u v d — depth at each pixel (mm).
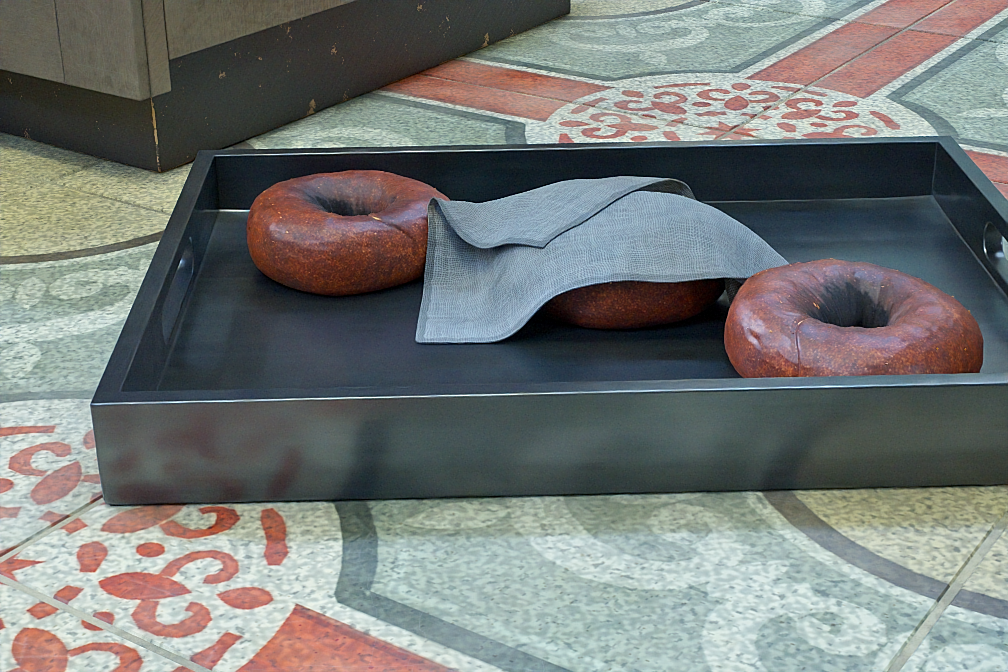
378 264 850
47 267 938
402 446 687
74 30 1034
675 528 677
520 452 690
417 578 646
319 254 841
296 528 680
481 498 700
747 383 685
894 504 692
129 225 997
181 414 678
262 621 621
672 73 1280
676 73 1280
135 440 683
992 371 772
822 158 970
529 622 618
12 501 703
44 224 1000
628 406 682
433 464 692
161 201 1034
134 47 1008
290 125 1172
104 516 691
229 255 913
